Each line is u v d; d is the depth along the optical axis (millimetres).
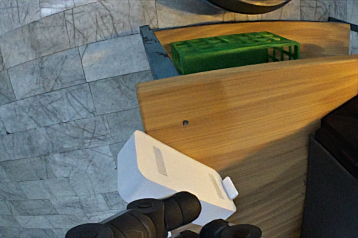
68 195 1289
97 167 1238
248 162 337
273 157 347
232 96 279
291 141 341
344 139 283
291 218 475
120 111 1121
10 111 962
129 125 1166
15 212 1271
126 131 1178
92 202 1355
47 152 1122
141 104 257
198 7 977
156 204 121
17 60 868
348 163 255
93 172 1248
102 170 1255
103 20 909
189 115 277
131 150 236
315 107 323
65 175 1216
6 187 1156
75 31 897
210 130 294
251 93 283
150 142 264
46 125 1053
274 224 463
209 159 316
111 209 1417
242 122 300
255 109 296
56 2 811
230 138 307
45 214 1331
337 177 256
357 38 1252
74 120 1083
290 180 391
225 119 291
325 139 308
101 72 1012
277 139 331
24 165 1120
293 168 376
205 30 836
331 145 293
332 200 285
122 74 1041
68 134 1107
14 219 1301
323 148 284
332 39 977
